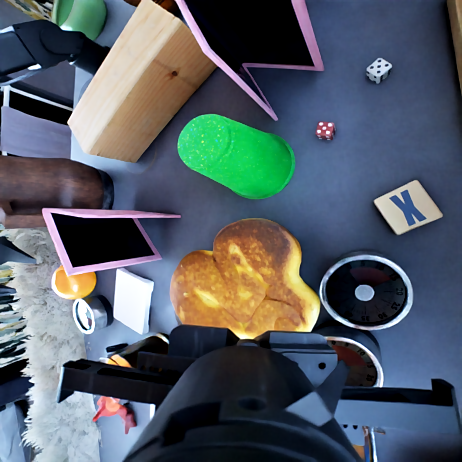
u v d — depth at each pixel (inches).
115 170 15.68
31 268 18.00
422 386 7.38
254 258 8.87
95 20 16.14
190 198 12.45
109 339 16.61
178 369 3.95
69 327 18.11
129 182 14.91
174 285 10.31
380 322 6.96
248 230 9.15
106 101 10.64
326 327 8.50
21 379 37.12
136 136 12.61
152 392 3.63
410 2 7.38
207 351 4.49
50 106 49.80
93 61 15.36
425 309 7.39
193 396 2.01
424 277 7.43
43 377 17.13
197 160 7.09
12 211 9.89
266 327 8.31
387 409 3.25
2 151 40.07
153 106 11.50
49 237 18.12
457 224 6.95
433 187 7.28
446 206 7.10
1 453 41.48
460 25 6.31
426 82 7.24
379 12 7.85
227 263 9.28
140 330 13.97
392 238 7.96
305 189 9.54
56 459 17.02
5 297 38.44
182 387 2.42
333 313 7.55
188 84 11.45
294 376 2.65
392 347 7.87
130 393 3.65
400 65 7.59
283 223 10.03
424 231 7.44
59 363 17.24
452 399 3.22
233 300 8.94
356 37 8.27
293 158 9.62
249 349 3.42
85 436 18.23
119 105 10.35
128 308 14.47
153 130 12.94
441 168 7.14
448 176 7.05
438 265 7.22
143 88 10.26
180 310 9.84
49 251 18.38
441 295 7.16
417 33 7.31
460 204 6.90
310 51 7.85
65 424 17.96
